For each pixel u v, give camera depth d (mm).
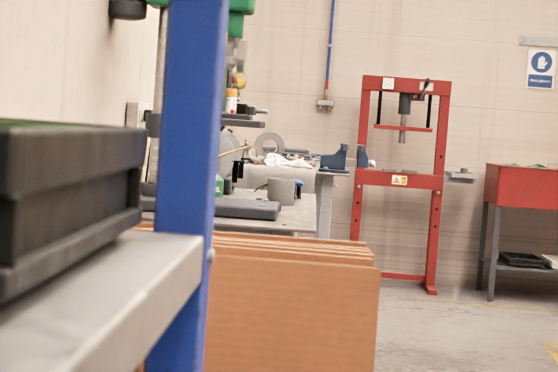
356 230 6775
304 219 2812
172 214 710
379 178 6739
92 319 395
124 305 429
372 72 7079
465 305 6308
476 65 7052
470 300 6519
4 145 360
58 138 422
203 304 720
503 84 7053
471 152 7084
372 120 7096
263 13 7083
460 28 7043
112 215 593
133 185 648
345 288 970
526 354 4979
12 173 361
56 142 419
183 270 601
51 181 415
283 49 7091
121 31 2964
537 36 7028
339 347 968
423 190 7109
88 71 2580
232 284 973
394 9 7051
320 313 970
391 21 7056
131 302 438
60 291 450
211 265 975
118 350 404
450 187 7102
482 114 7068
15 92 1971
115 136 547
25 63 2023
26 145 374
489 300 6521
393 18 7055
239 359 970
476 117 7071
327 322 970
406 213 7121
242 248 991
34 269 399
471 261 7123
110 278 496
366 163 4176
